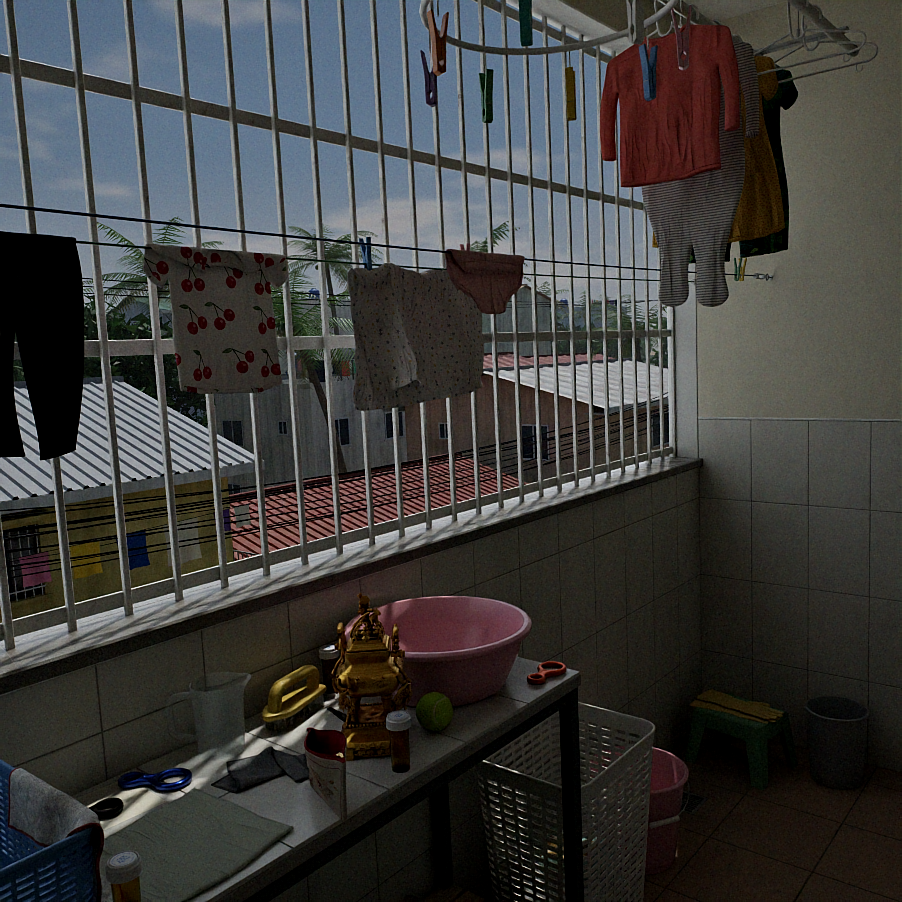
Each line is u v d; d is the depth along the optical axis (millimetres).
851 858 2423
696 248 1942
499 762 2265
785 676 3093
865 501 2848
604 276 2781
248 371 1505
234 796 1319
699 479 3212
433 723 1485
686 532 3141
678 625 3118
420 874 2028
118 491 1489
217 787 1347
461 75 2175
